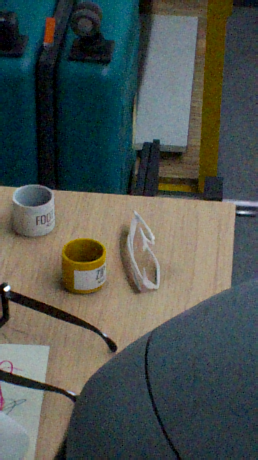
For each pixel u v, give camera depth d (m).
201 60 3.481
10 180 2.168
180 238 1.693
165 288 1.606
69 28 2.154
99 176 2.147
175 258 1.657
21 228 1.685
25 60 2.060
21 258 1.652
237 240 3.257
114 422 0.659
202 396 0.633
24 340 1.520
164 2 3.769
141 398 0.652
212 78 2.812
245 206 2.356
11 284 1.607
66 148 2.125
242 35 4.181
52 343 1.517
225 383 0.628
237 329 0.634
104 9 2.198
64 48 2.091
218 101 2.842
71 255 1.614
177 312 1.568
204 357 0.638
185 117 3.139
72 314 1.561
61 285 1.607
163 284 1.613
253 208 2.356
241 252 3.215
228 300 0.653
